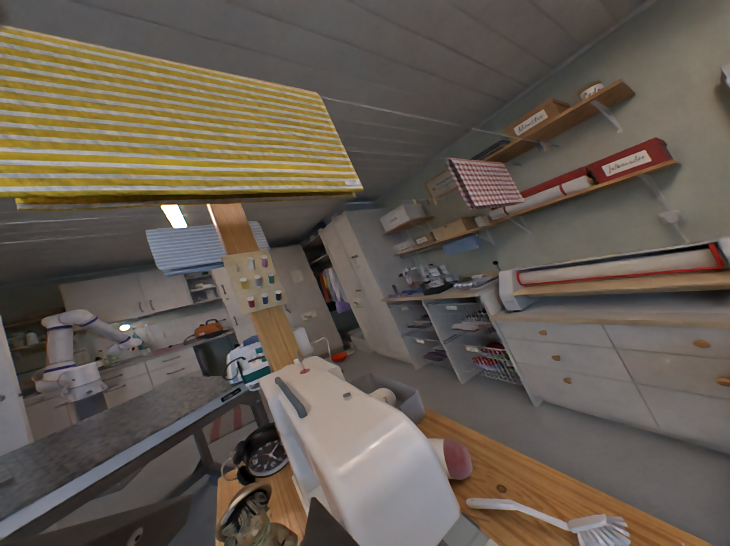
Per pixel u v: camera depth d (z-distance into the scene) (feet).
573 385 3.783
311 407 1.059
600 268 3.545
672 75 3.291
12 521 1.849
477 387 5.439
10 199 3.996
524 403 4.537
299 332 2.578
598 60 3.771
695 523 2.303
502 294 4.479
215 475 4.517
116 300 8.372
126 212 5.368
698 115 3.225
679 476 2.722
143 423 2.987
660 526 0.936
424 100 4.151
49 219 4.872
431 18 2.765
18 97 0.953
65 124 0.997
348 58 3.002
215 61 2.634
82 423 3.595
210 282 10.813
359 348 10.611
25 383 7.127
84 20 2.034
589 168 3.751
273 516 1.401
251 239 2.598
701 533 2.226
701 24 3.019
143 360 7.592
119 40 2.232
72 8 1.944
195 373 8.139
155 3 2.041
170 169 1.135
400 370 7.352
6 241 5.302
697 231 3.511
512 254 5.713
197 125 1.265
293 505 1.441
